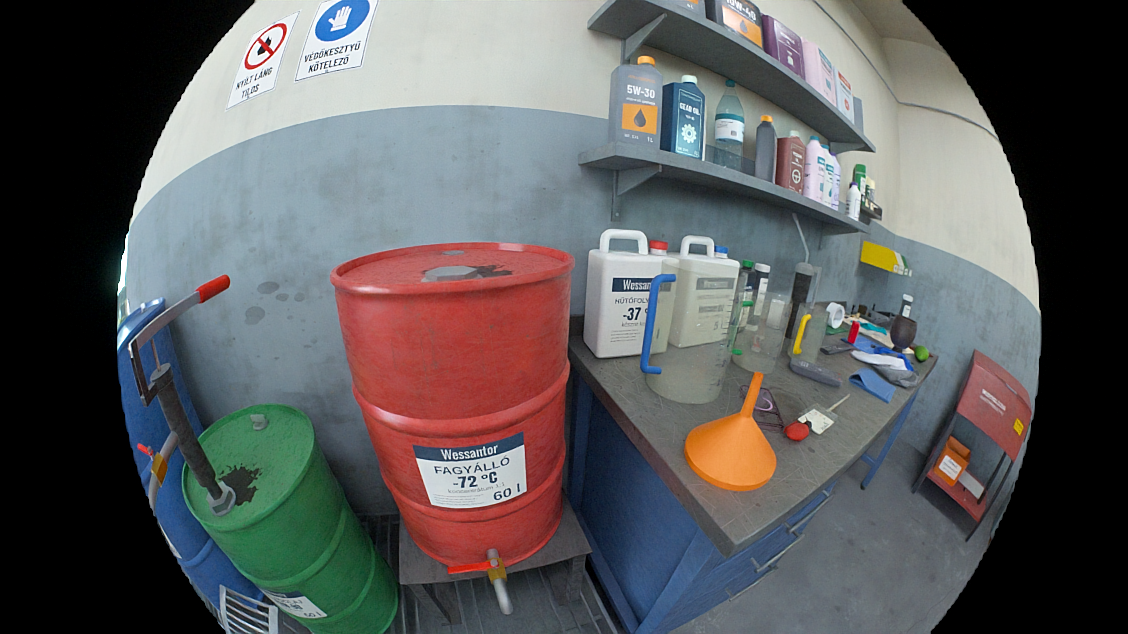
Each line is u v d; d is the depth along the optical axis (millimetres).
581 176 772
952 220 1086
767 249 1102
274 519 307
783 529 560
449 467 414
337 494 517
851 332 977
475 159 667
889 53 966
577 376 901
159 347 271
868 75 1005
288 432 486
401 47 482
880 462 1196
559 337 476
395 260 540
